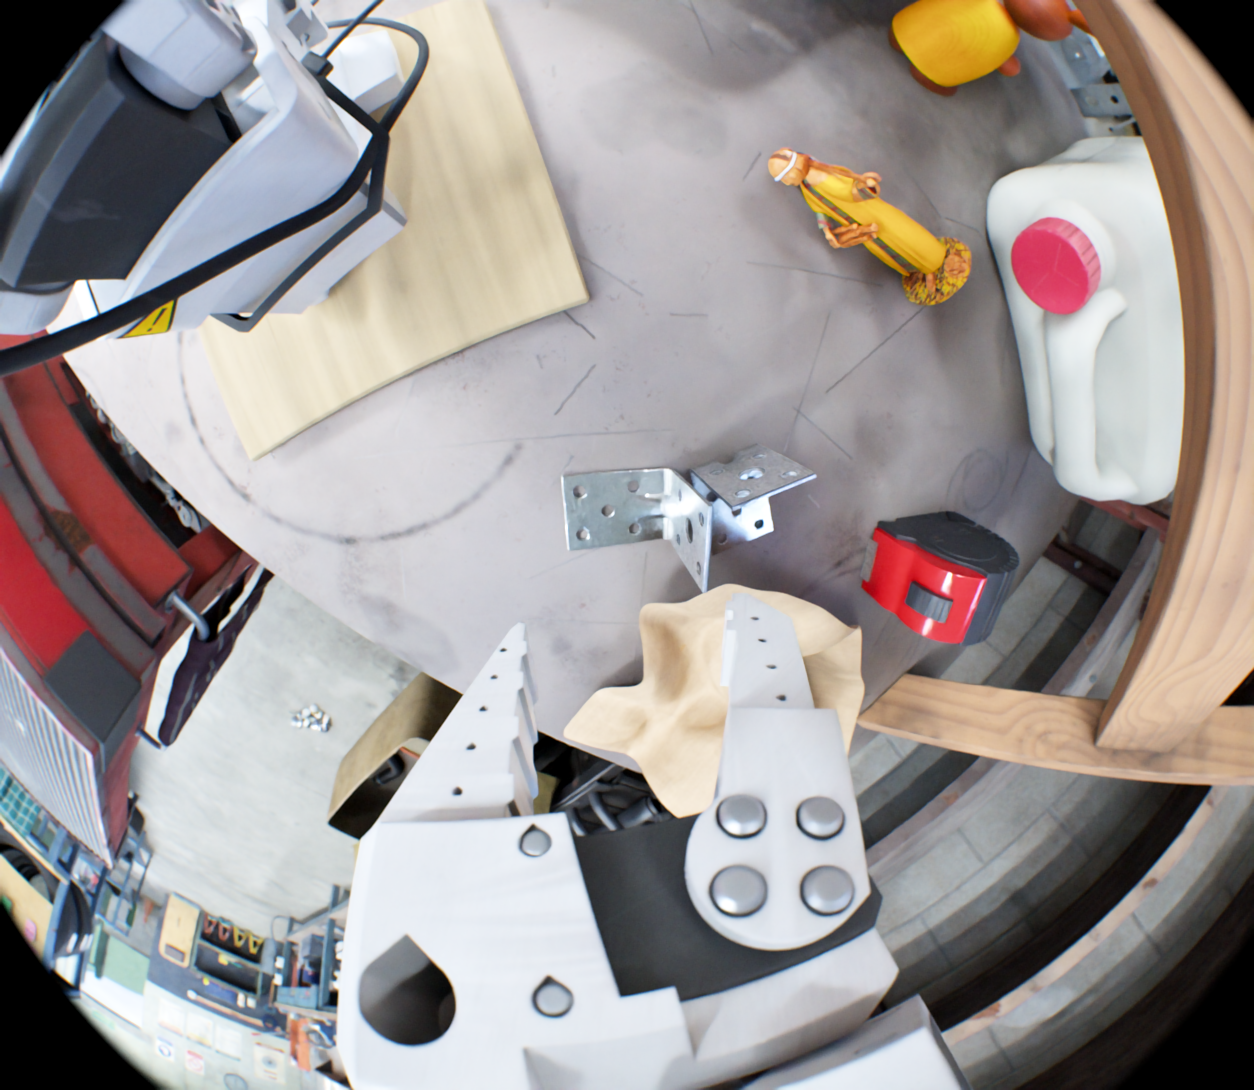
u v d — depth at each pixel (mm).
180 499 572
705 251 155
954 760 870
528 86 109
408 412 156
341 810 1017
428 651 204
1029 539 301
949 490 244
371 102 86
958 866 674
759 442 198
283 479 151
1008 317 199
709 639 228
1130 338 113
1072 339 134
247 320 67
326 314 123
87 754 80
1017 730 217
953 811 587
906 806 889
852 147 141
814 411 197
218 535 436
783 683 78
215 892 1563
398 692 1082
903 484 231
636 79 115
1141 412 128
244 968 1647
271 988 1694
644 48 108
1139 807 388
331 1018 716
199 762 1024
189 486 136
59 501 115
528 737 85
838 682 255
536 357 160
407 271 125
